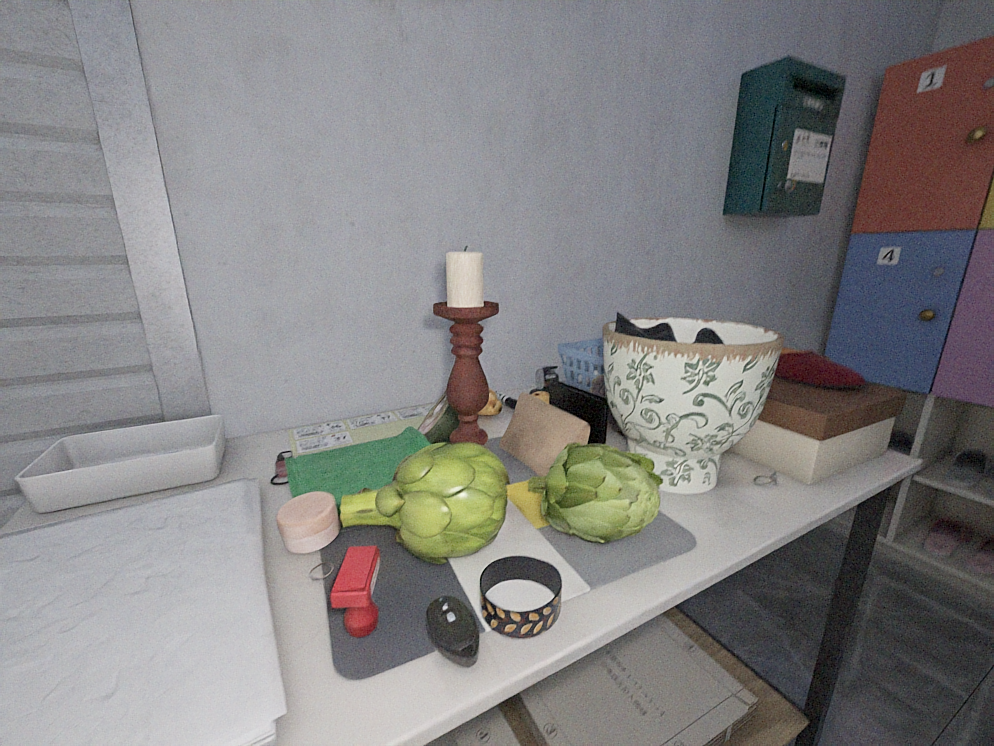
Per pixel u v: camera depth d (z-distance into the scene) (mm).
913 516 1483
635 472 378
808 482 538
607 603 358
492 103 779
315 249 698
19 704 266
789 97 993
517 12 761
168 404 648
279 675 283
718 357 429
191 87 580
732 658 853
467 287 436
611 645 844
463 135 768
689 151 1033
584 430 546
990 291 1158
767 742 706
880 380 1393
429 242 785
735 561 407
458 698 282
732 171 1103
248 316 676
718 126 1058
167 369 637
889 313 1350
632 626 348
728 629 1199
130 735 248
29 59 504
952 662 1099
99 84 533
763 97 1016
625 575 387
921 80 1219
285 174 654
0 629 319
